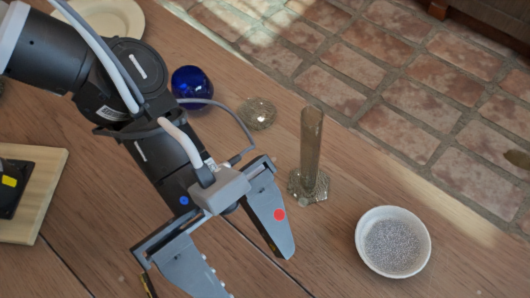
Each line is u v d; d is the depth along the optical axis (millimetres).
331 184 573
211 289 360
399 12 1732
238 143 616
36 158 610
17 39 294
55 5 267
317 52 1666
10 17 292
